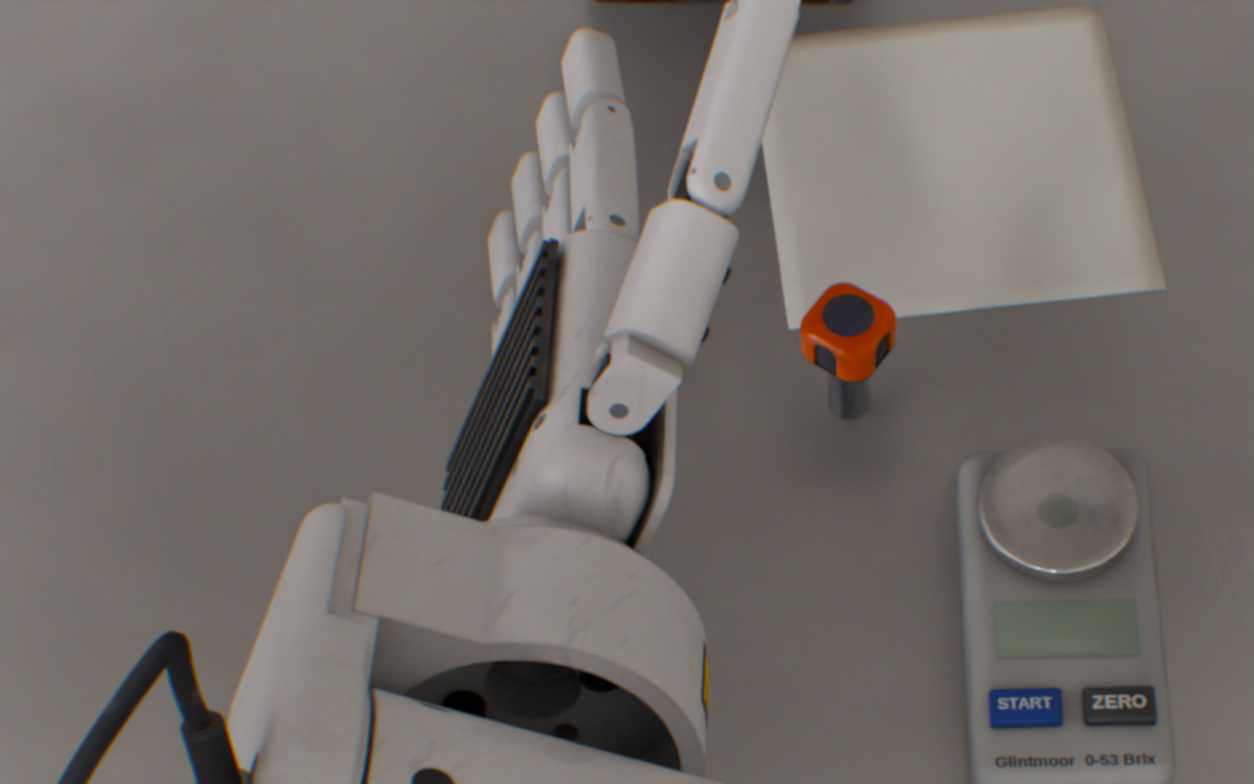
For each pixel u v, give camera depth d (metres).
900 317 0.737
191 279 0.747
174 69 0.789
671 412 0.502
